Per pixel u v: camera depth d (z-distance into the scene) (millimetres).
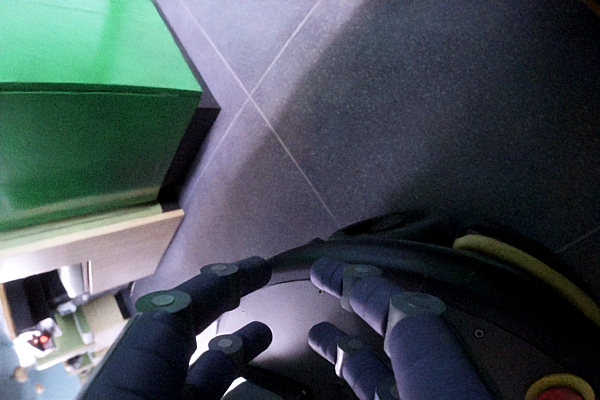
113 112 439
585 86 234
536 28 253
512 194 324
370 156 453
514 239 253
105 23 460
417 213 377
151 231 826
